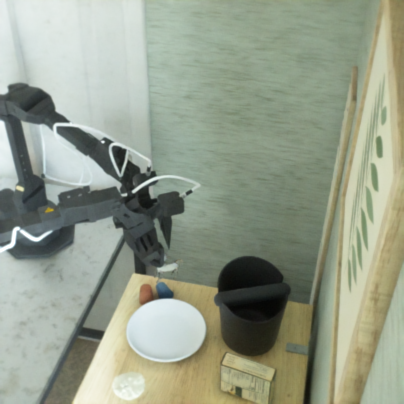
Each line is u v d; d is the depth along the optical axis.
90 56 1.649
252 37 1.442
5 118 1.367
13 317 1.401
